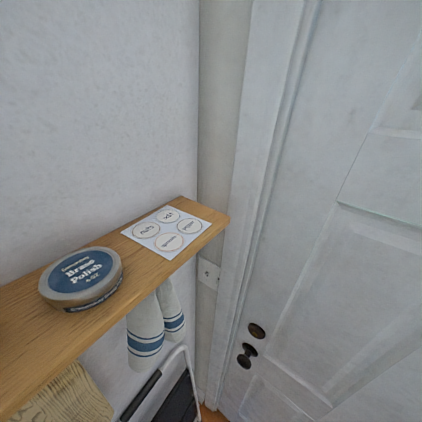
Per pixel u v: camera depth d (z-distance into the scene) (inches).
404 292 13.81
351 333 17.74
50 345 7.53
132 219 14.21
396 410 18.64
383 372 17.58
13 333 7.81
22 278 9.73
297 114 12.50
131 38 9.99
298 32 10.49
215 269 23.65
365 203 12.59
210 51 13.31
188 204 16.55
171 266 11.02
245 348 28.64
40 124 8.37
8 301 8.79
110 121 10.52
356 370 19.64
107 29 9.11
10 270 9.44
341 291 16.42
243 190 15.95
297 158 13.65
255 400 35.58
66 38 8.16
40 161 8.79
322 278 16.97
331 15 10.00
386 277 14.00
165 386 33.34
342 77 10.66
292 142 13.37
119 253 11.47
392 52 9.46
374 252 13.69
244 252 19.18
